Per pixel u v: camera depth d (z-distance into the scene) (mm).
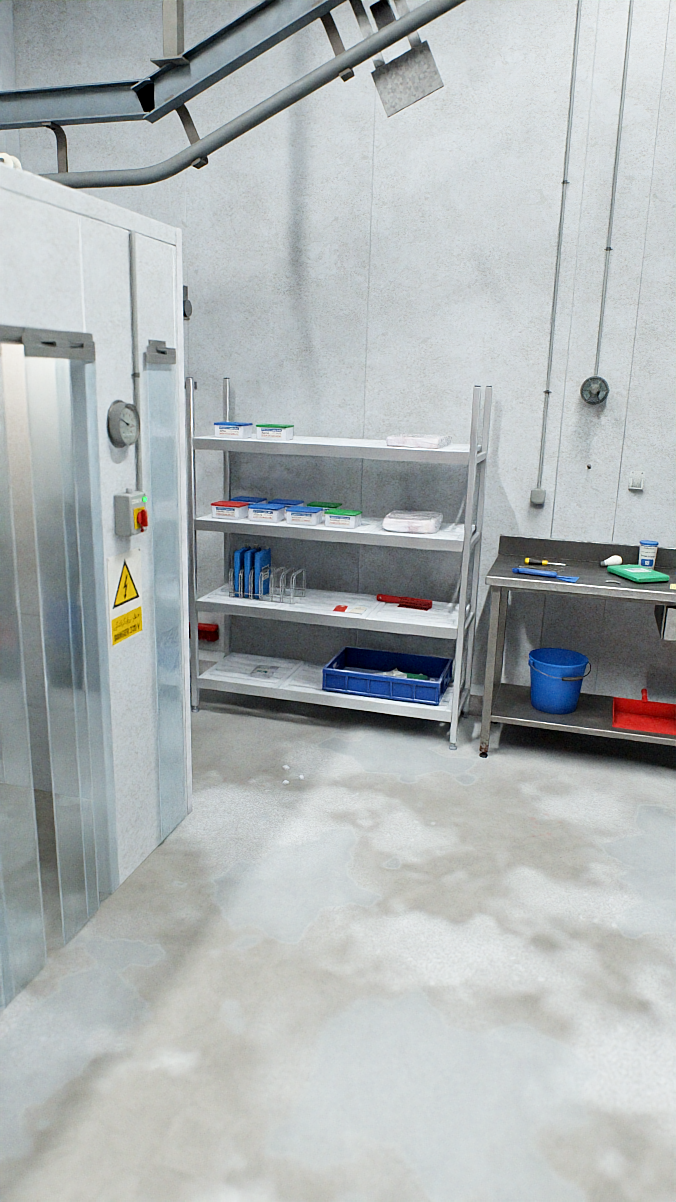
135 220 2595
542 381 4080
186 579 3191
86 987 2439
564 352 4020
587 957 2632
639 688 4309
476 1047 2260
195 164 3132
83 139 4430
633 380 3964
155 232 2717
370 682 4186
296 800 3569
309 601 4344
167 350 2830
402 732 4293
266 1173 1878
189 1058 2195
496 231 3973
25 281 2130
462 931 2744
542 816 3494
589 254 3885
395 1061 2206
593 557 4133
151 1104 2050
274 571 4314
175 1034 2274
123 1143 1941
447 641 4540
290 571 4699
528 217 3919
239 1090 2100
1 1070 2134
